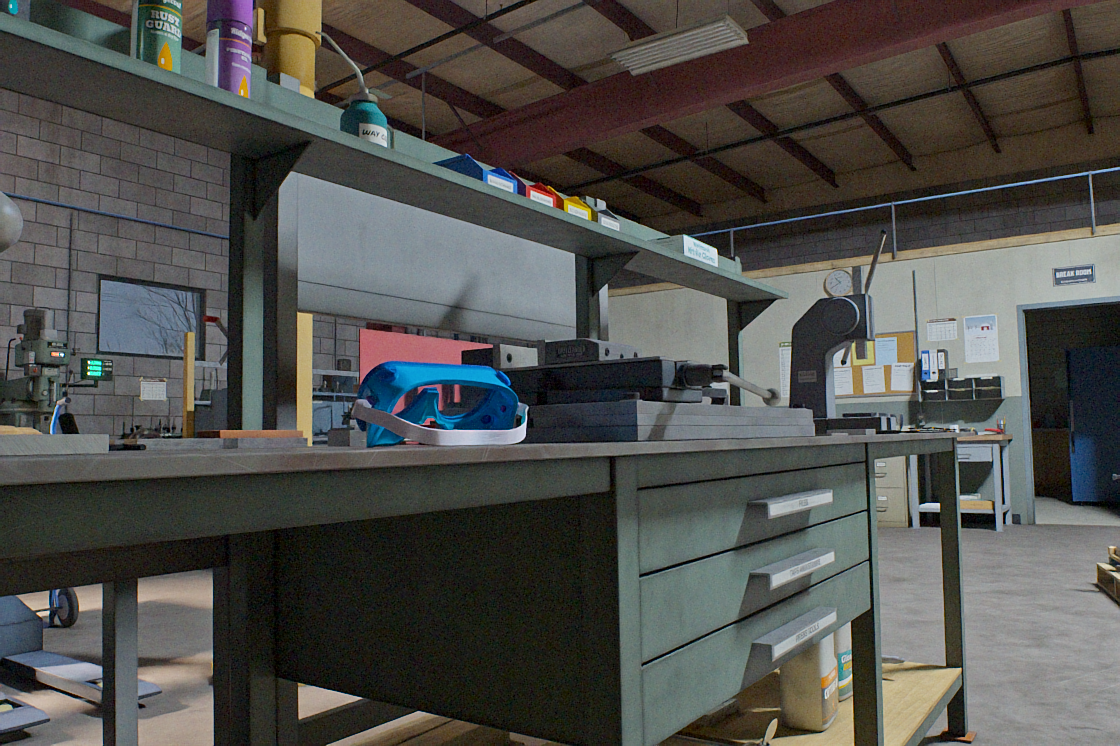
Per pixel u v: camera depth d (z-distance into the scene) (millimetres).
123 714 1650
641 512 985
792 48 8358
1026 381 8113
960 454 7706
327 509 615
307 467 542
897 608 4377
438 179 1501
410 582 1166
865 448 1755
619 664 920
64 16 1129
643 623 974
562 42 9051
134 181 8892
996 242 8288
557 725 1019
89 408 8381
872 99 11015
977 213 12742
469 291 2146
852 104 10552
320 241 1766
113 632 1649
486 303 2198
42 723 2621
